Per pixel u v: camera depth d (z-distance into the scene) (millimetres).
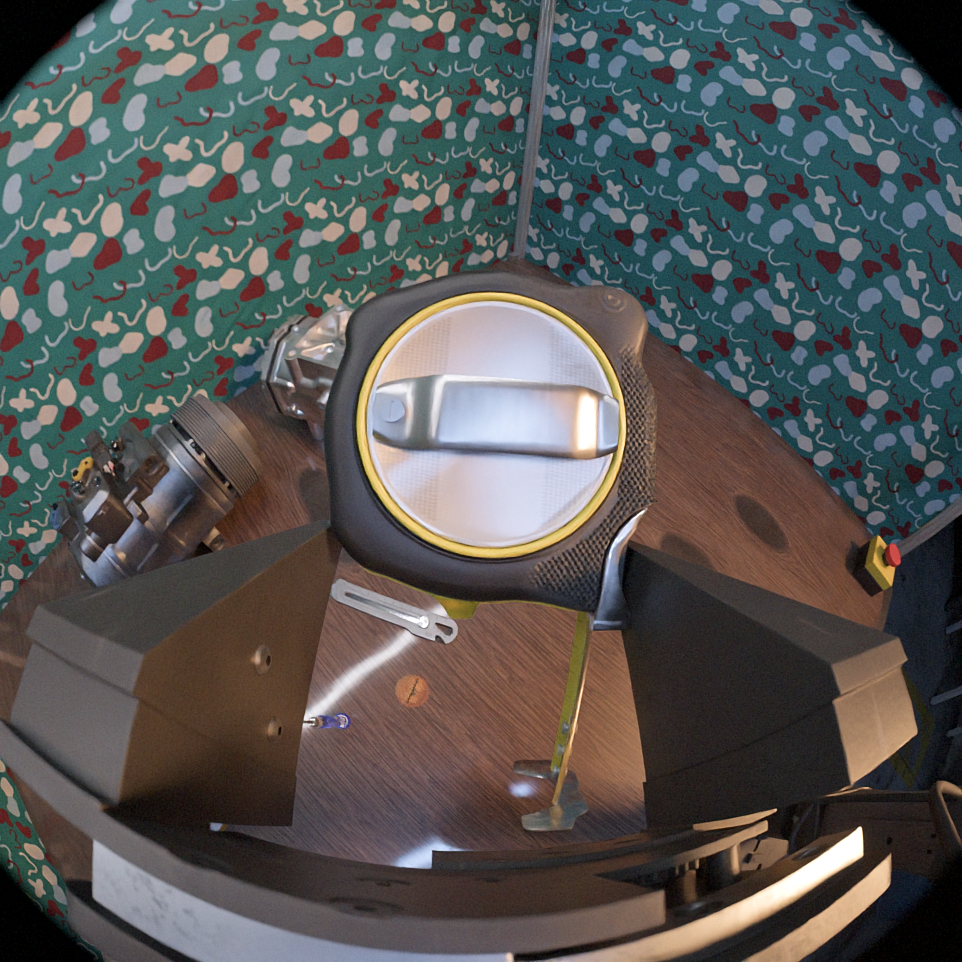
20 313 212
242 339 530
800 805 197
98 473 278
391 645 414
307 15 200
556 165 609
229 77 220
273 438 547
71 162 153
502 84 454
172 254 353
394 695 386
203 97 221
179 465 341
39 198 147
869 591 443
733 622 63
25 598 357
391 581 452
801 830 175
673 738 73
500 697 391
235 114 270
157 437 344
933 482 354
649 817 71
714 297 566
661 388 638
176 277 380
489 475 103
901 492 422
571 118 509
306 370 435
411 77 368
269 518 482
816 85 178
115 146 186
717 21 195
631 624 107
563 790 124
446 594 106
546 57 423
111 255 283
